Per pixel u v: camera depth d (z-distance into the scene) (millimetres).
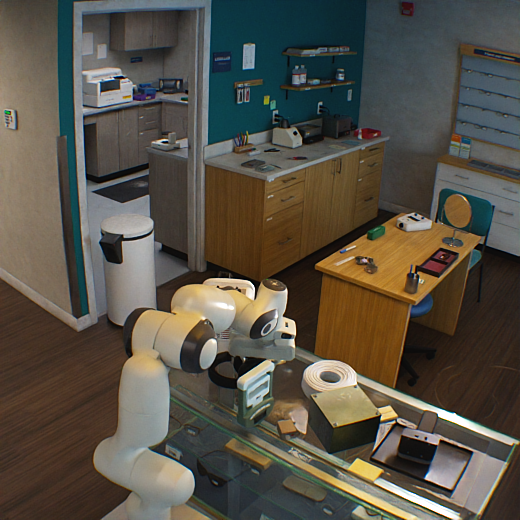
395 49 5381
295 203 4319
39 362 3354
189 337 1156
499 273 4753
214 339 1190
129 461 1197
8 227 3968
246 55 4230
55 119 3146
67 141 3215
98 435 2815
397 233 3502
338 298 3059
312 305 4168
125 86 6341
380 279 2925
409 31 5215
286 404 1703
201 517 1502
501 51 4587
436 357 3583
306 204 4450
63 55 2988
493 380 3338
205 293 1261
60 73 3016
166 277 4476
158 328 1183
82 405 3025
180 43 7143
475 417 3018
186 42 7073
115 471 1199
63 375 3259
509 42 4607
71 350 3502
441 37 5027
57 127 3155
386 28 5358
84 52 6381
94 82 6058
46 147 3296
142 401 1127
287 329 1665
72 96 3138
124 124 6492
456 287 3689
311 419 1597
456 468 1432
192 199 4339
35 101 3239
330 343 3191
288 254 4453
